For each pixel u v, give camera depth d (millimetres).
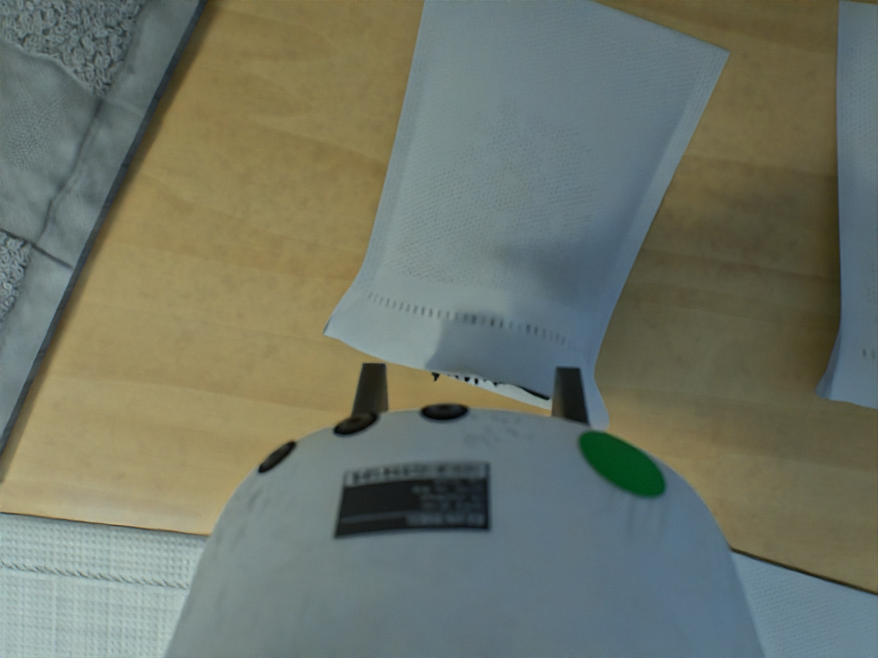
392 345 147
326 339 168
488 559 74
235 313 168
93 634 177
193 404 170
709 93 160
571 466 87
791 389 168
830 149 162
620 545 78
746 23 159
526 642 67
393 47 161
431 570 73
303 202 165
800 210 163
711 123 161
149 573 174
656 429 169
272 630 71
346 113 162
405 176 159
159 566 174
